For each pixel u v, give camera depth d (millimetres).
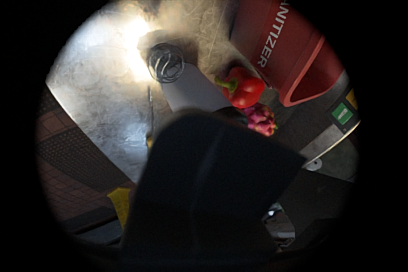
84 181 1811
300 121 678
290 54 137
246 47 192
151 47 182
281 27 135
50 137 1085
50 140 1103
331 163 2150
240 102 258
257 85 252
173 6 153
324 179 75
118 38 154
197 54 221
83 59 151
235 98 257
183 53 210
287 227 850
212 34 205
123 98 222
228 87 265
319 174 78
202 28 191
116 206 2318
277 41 146
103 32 141
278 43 145
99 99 202
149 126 300
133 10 138
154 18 155
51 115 960
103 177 1956
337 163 2045
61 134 1128
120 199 2337
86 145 1374
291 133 752
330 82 205
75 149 1346
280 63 151
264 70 176
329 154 2145
